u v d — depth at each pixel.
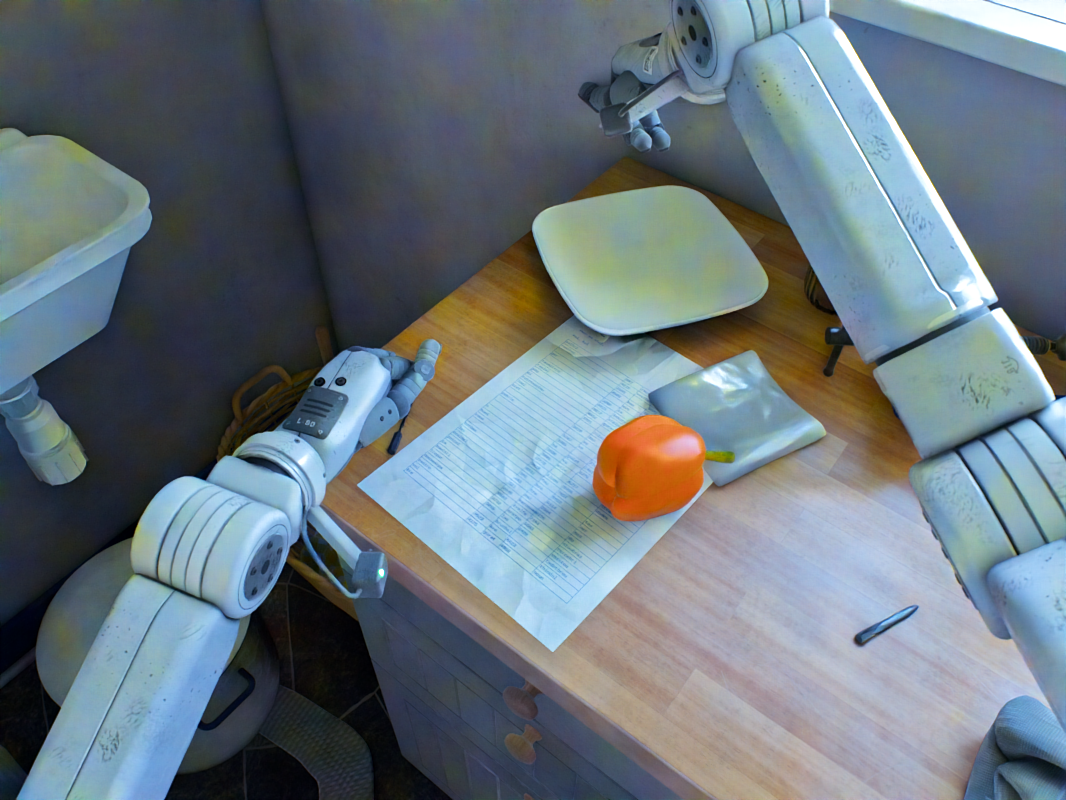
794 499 0.675
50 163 1.075
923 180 0.441
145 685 0.457
